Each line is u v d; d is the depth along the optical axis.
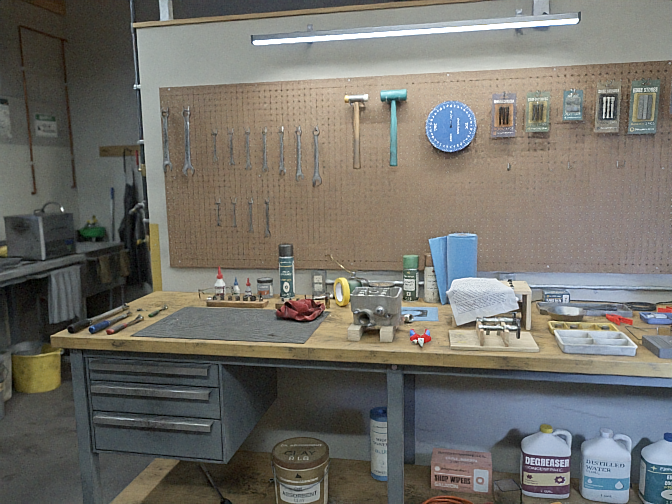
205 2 4.520
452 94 2.323
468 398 2.516
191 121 2.564
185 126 2.535
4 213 4.183
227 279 2.665
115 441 2.076
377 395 2.600
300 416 2.692
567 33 2.225
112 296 5.074
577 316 1.985
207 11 4.527
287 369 2.670
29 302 4.445
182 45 2.544
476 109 2.313
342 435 2.663
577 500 2.207
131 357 2.009
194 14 4.552
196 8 4.542
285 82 2.453
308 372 2.651
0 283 3.344
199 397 1.942
